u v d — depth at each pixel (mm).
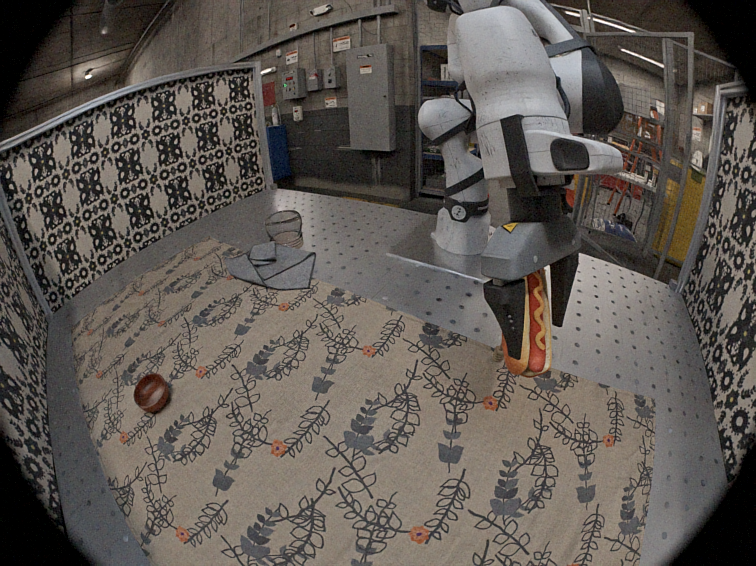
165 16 3644
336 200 1166
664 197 1936
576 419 337
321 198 1199
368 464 323
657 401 306
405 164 3096
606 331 483
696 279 455
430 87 3007
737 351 199
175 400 383
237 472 297
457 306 588
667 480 176
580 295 591
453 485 289
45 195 431
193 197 1062
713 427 188
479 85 200
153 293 651
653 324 470
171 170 929
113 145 654
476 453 324
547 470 280
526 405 378
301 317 574
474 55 187
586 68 185
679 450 201
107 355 440
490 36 168
